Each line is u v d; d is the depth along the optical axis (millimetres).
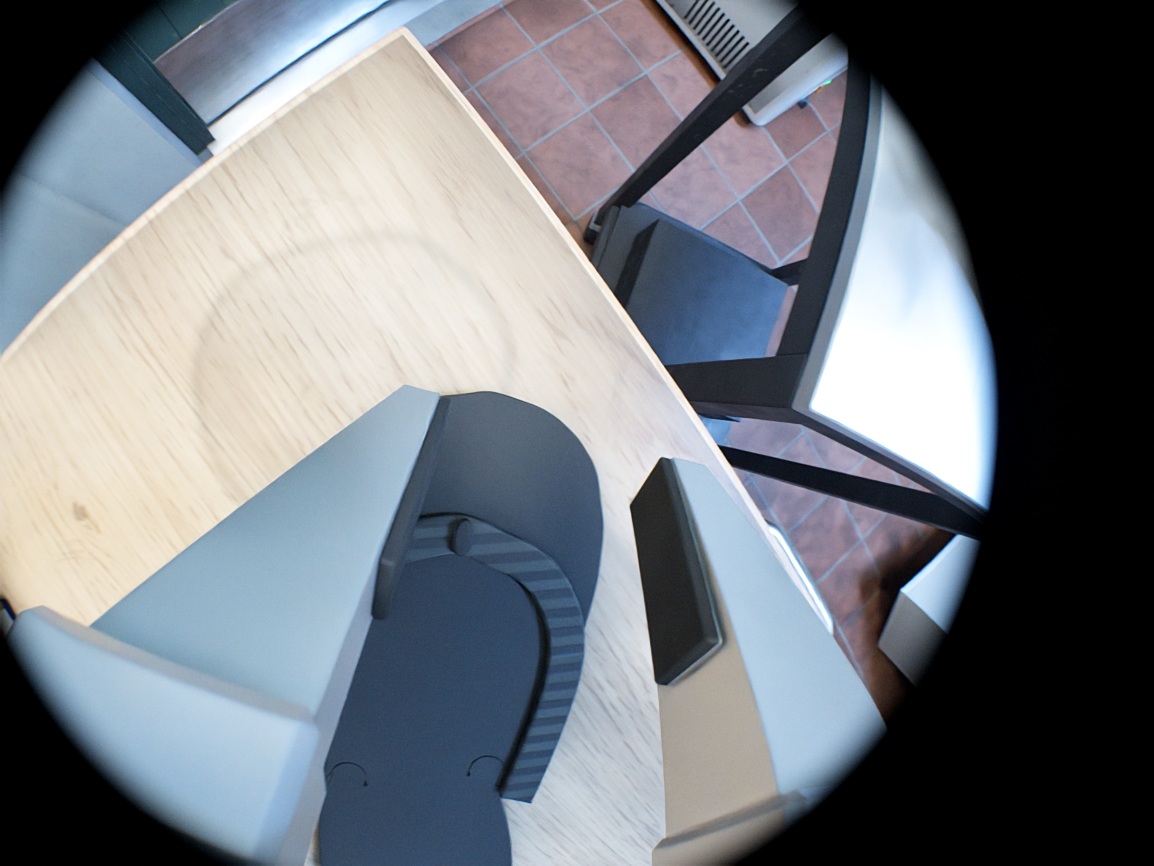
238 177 152
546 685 163
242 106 1004
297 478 51
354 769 163
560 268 163
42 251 543
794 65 850
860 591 1225
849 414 232
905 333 232
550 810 177
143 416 154
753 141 1113
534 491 161
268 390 157
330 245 156
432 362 161
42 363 150
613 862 182
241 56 878
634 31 1071
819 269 258
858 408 232
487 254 161
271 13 825
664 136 1095
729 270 795
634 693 176
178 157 829
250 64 916
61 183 664
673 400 169
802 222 1138
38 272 510
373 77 153
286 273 156
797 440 1173
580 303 164
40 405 151
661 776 180
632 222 878
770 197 1126
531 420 160
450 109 156
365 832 165
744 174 1117
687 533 61
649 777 180
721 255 792
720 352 803
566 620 161
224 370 156
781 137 1119
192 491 157
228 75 901
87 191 728
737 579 53
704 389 339
